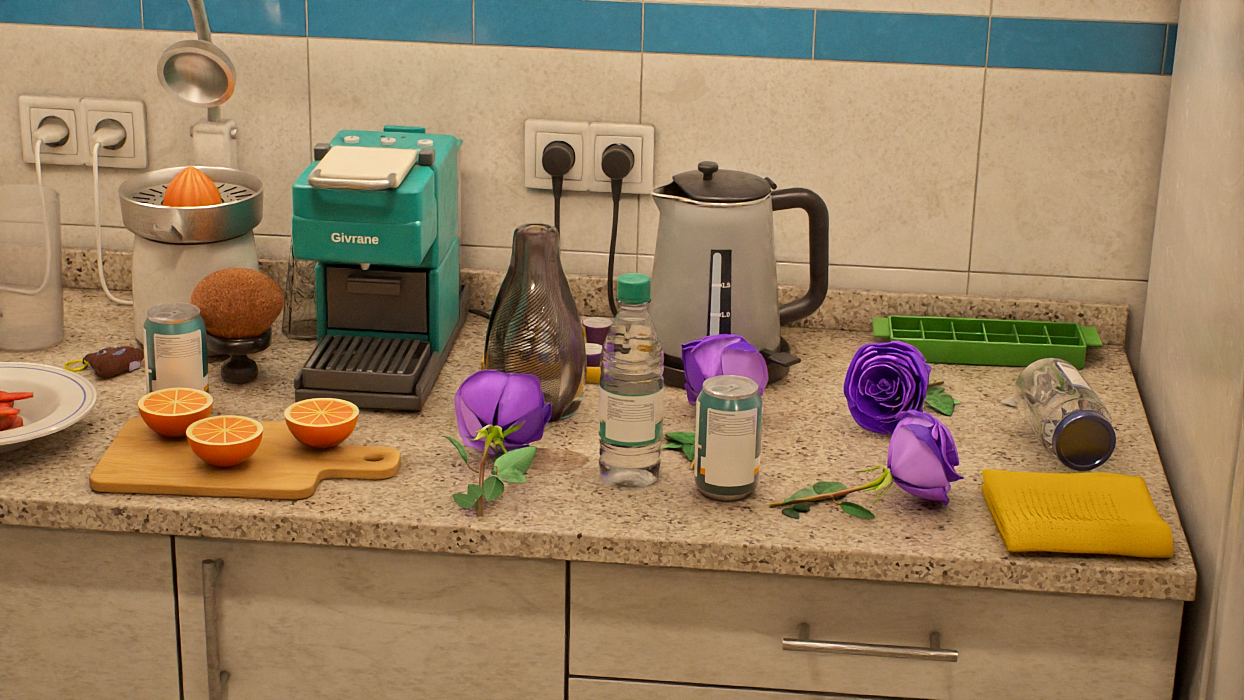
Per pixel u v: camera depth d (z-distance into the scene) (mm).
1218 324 2101
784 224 2605
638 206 2616
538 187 2609
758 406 2136
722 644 2160
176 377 2302
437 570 2162
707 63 2544
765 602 2138
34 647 2241
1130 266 2580
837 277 2622
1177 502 2275
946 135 2546
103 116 2632
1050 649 2125
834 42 2520
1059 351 2515
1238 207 2034
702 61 2544
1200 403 2174
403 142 2450
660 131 2579
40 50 2621
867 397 2342
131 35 2603
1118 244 2572
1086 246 2577
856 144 2561
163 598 2205
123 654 2233
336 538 2116
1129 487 2162
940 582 2067
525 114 2588
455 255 2519
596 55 2554
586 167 2594
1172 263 2393
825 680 2162
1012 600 2111
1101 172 2544
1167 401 2374
